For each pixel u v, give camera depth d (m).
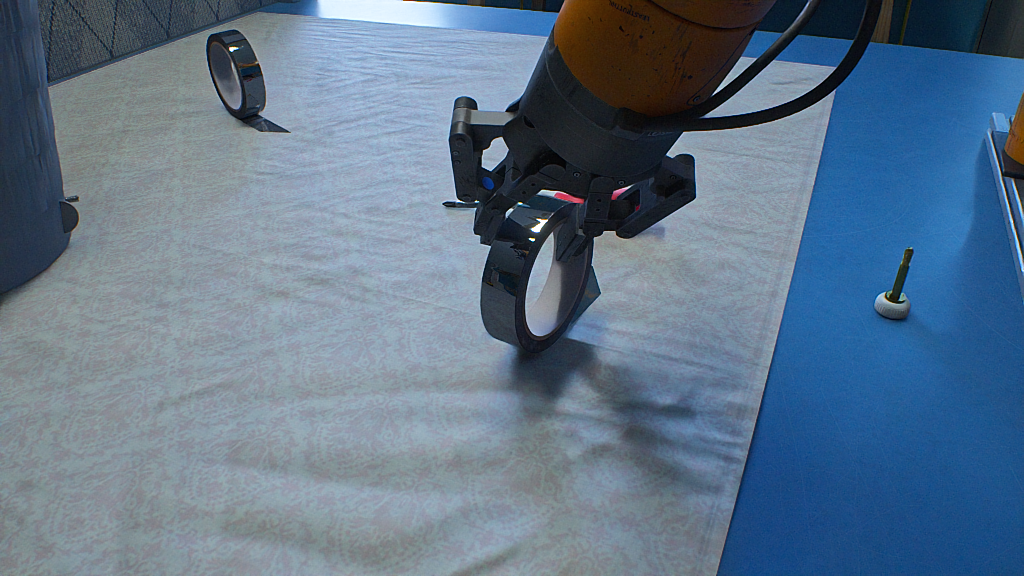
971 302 0.526
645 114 0.297
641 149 0.319
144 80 1.019
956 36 2.189
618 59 0.278
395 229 0.635
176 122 0.873
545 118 0.326
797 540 0.361
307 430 0.433
